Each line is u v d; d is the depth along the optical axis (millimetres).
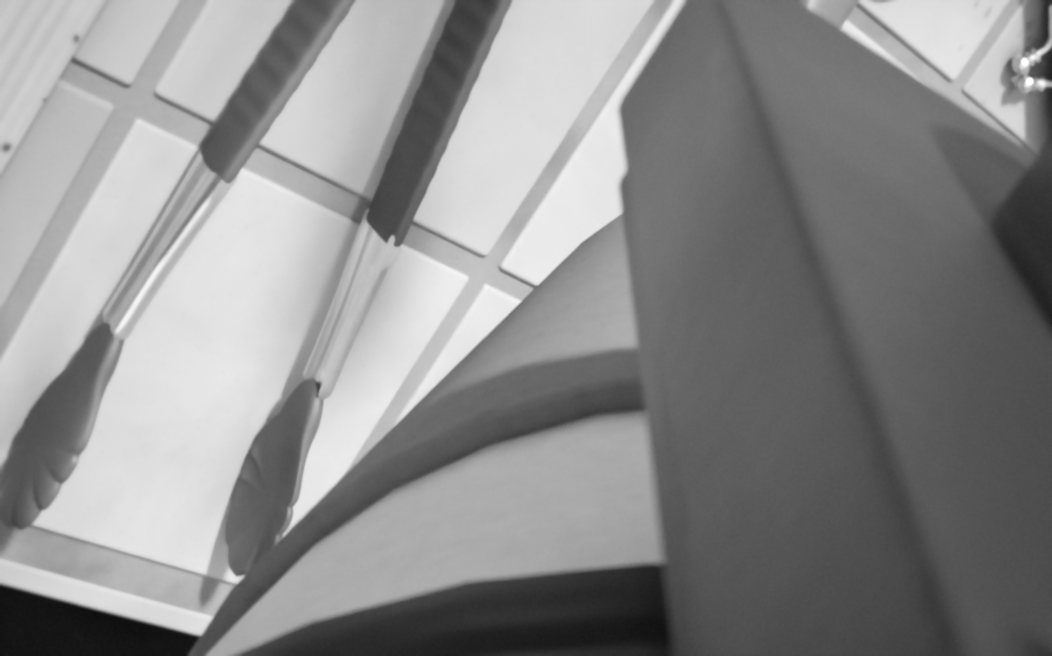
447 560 56
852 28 472
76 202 380
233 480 445
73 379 387
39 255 383
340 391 448
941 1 483
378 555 60
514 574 52
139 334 406
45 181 372
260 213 406
